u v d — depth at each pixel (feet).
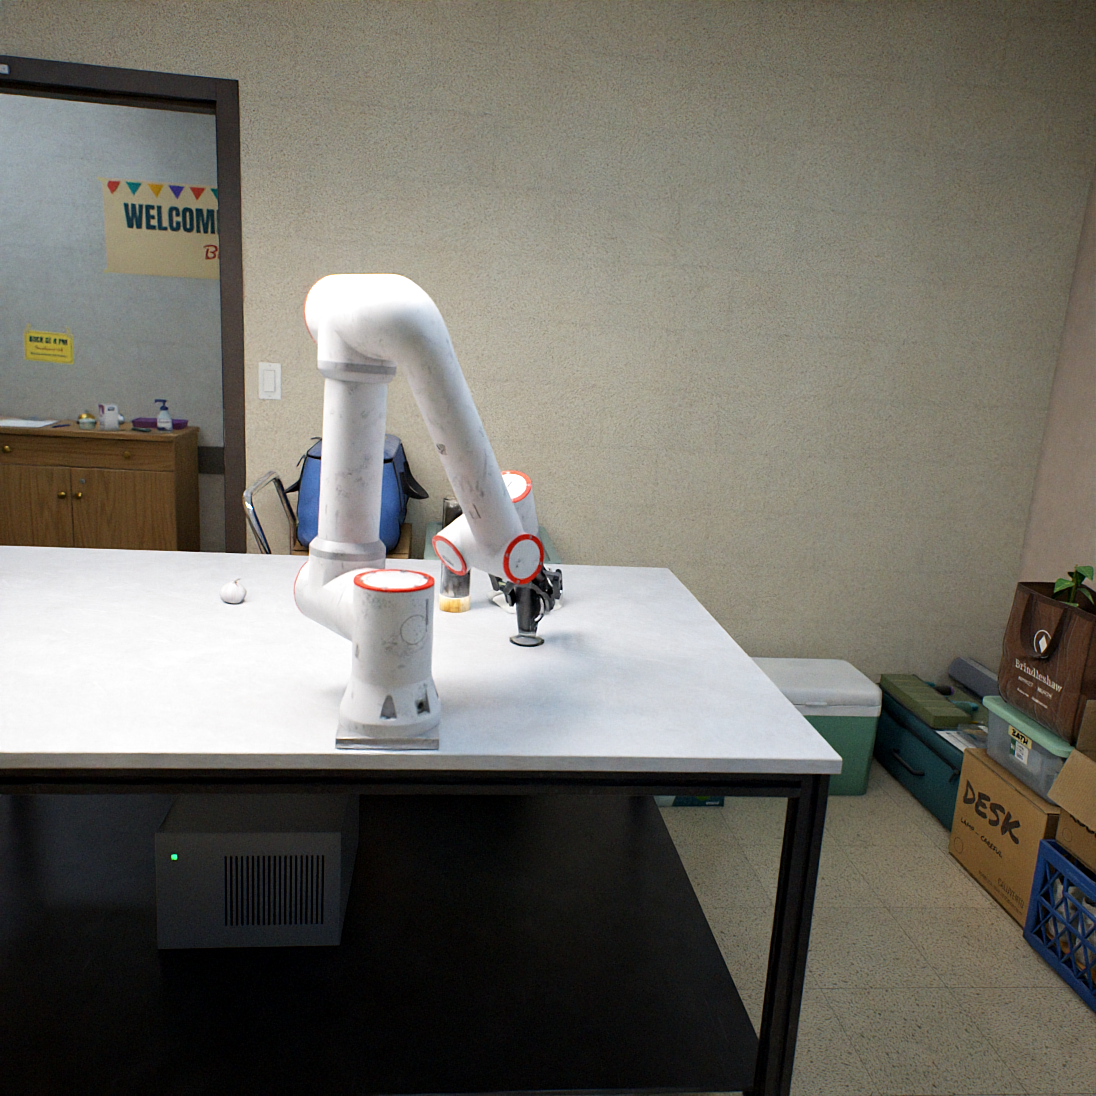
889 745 10.769
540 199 9.740
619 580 7.636
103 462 13.929
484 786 4.427
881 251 10.229
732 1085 5.135
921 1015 6.906
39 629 5.674
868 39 9.724
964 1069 6.425
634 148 9.724
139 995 5.542
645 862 7.227
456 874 6.916
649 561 10.762
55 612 6.002
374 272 9.735
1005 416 10.804
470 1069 5.127
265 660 5.377
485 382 10.108
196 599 6.444
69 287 14.622
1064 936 7.544
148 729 4.410
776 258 10.129
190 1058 5.102
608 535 10.639
